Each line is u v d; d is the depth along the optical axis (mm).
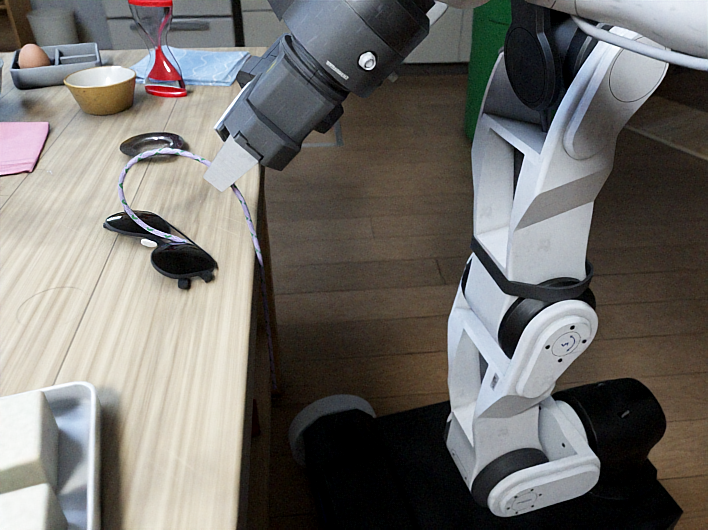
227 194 620
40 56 886
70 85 777
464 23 3576
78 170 665
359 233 2182
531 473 941
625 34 552
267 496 1021
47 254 524
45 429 324
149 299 472
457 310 918
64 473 332
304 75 421
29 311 458
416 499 1087
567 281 756
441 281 1937
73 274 499
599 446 1006
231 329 442
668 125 3008
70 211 588
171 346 426
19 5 3624
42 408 329
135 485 331
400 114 3207
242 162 477
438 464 1150
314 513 1248
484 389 846
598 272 1987
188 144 728
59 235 550
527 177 648
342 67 407
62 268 506
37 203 601
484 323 828
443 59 3688
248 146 415
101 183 639
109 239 545
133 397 386
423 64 3765
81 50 1007
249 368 419
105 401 383
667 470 1340
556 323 740
